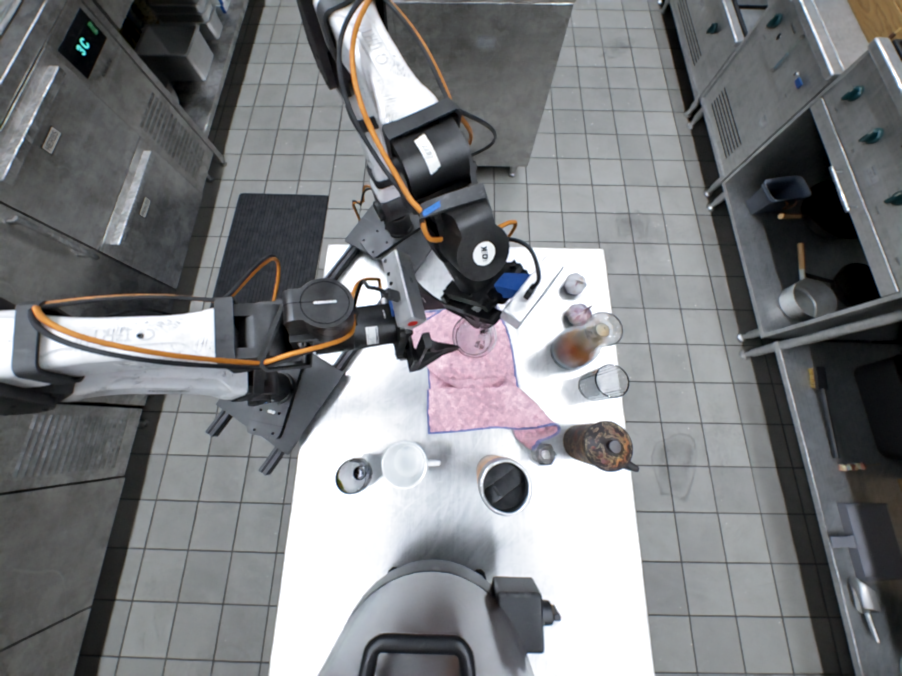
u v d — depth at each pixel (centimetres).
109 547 140.8
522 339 73.2
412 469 64.9
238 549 140.6
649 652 57.2
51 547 110.7
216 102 187.6
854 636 114.5
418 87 31.4
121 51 131.3
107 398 128.6
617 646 57.5
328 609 59.1
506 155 173.2
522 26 117.0
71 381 31.5
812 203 167.0
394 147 30.0
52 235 105.0
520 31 118.5
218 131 204.8
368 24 32.5
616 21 232.0
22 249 102.0
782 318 151.7
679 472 148.8
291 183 193.6
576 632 58.1
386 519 63.2
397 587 44.2
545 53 125.3
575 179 193.9
